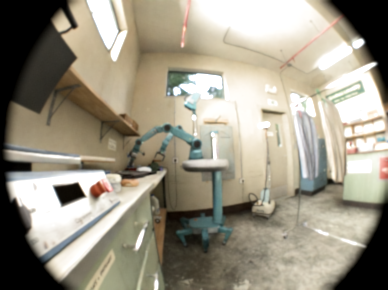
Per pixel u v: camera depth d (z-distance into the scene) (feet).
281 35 5.455
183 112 7.275
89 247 0.304
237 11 4.225
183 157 6.968
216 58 8.285
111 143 4.319
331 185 7.938
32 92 0.570
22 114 0.732
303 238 3.130
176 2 3.906
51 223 0.231
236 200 7.244
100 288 0.282
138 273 0.819
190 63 7.804
